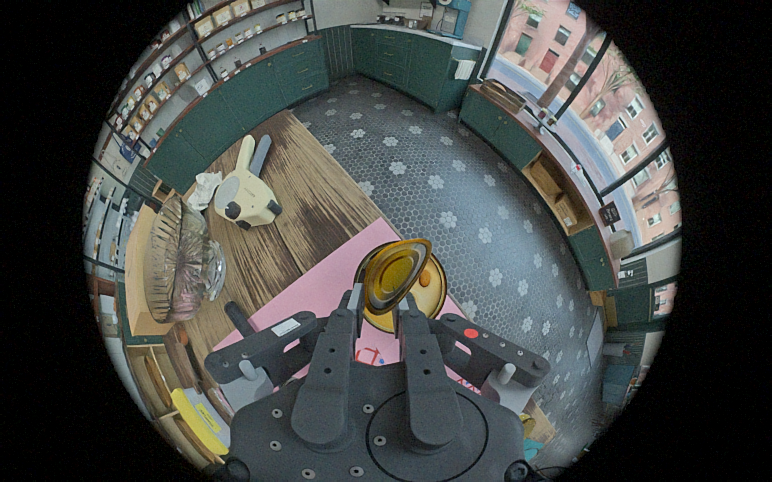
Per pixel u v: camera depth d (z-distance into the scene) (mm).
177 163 798
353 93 1644
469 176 1255
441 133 1414
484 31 601
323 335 53
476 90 1009
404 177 1220
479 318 913
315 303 206
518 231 1115
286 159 283
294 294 208
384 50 1197
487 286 980
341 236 237
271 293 206
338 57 1464
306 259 225
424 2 595
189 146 825
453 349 69
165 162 640
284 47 782
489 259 1039
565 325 827
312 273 219
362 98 1596
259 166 258
